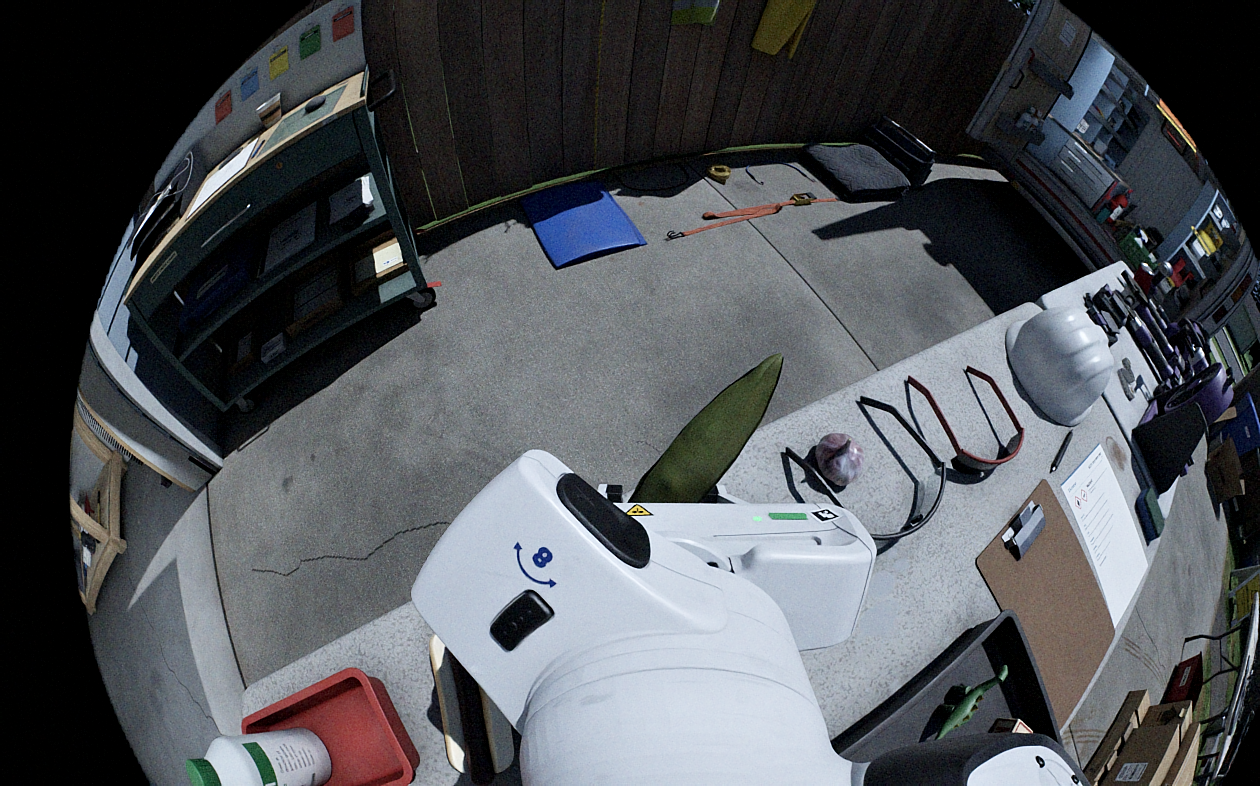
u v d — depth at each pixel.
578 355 1.353
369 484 1.122
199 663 0.784
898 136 1.983
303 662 0.338
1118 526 0.554
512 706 0.119
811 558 0.176
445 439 1.203
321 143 0.575
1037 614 0.470
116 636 0.565
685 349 1.413
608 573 0.106
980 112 1.444
